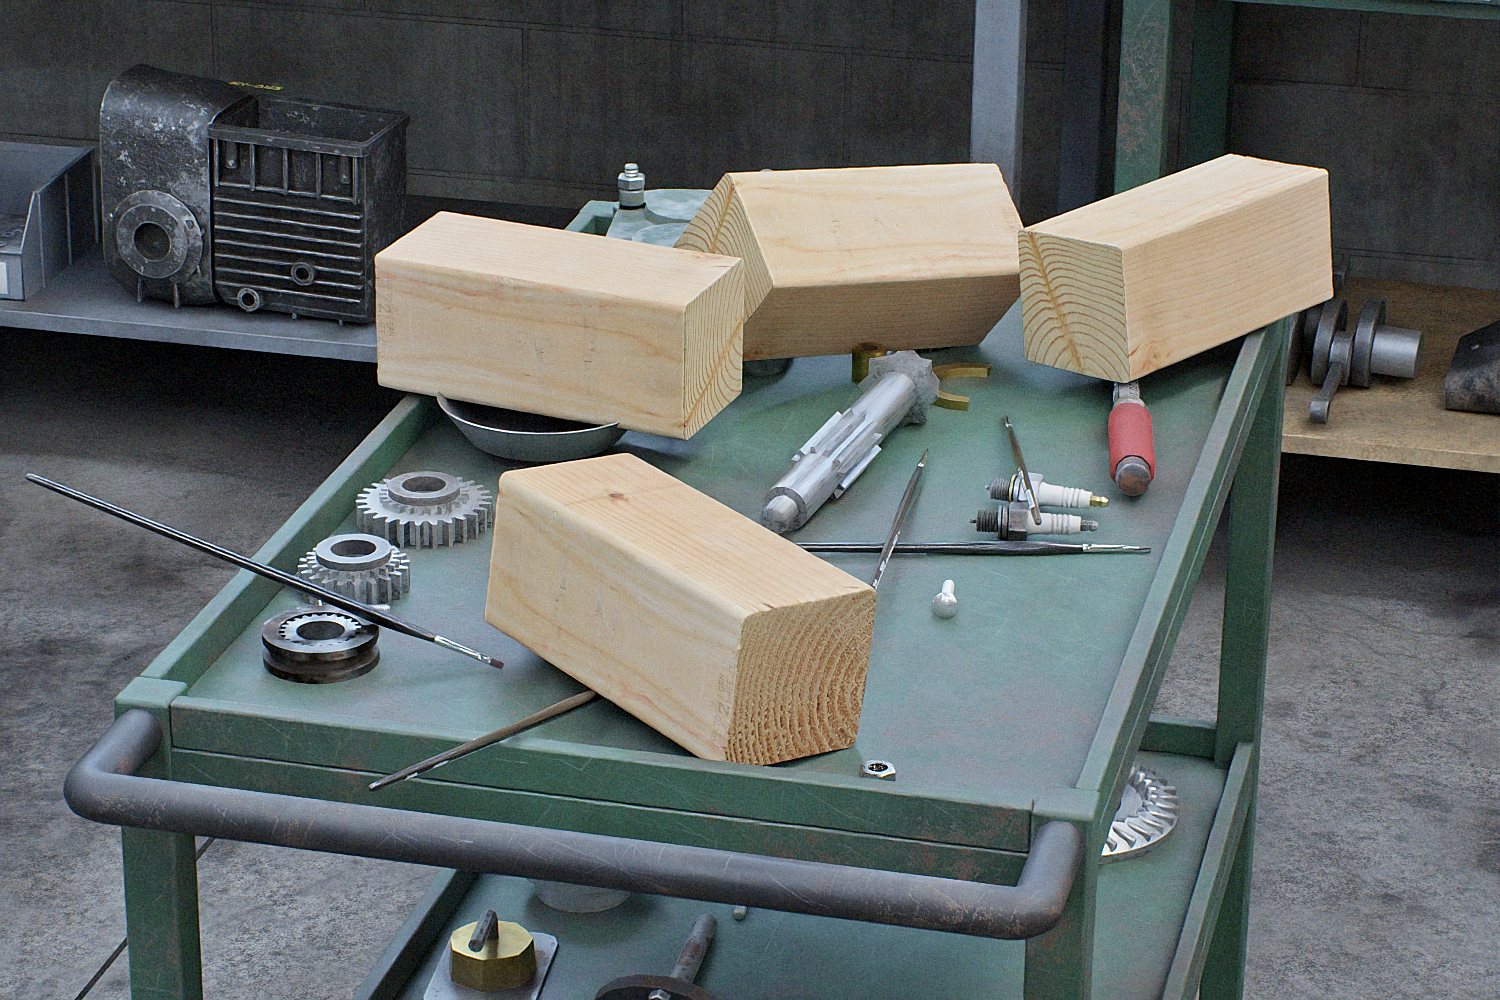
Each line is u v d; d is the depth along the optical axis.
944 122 4.890
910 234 2.367
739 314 2.270
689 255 2.264
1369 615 4.288
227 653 2.006
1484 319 4.565
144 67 4.531
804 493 2.162
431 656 2.005
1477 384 4.233
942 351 2.454
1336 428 4.219
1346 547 4.472
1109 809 1.863
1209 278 2.367
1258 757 2.687
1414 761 3.940
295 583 2.000
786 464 2.267
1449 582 4.378
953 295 2.389
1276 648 4.201
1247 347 2.394
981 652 2.017
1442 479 4.677
